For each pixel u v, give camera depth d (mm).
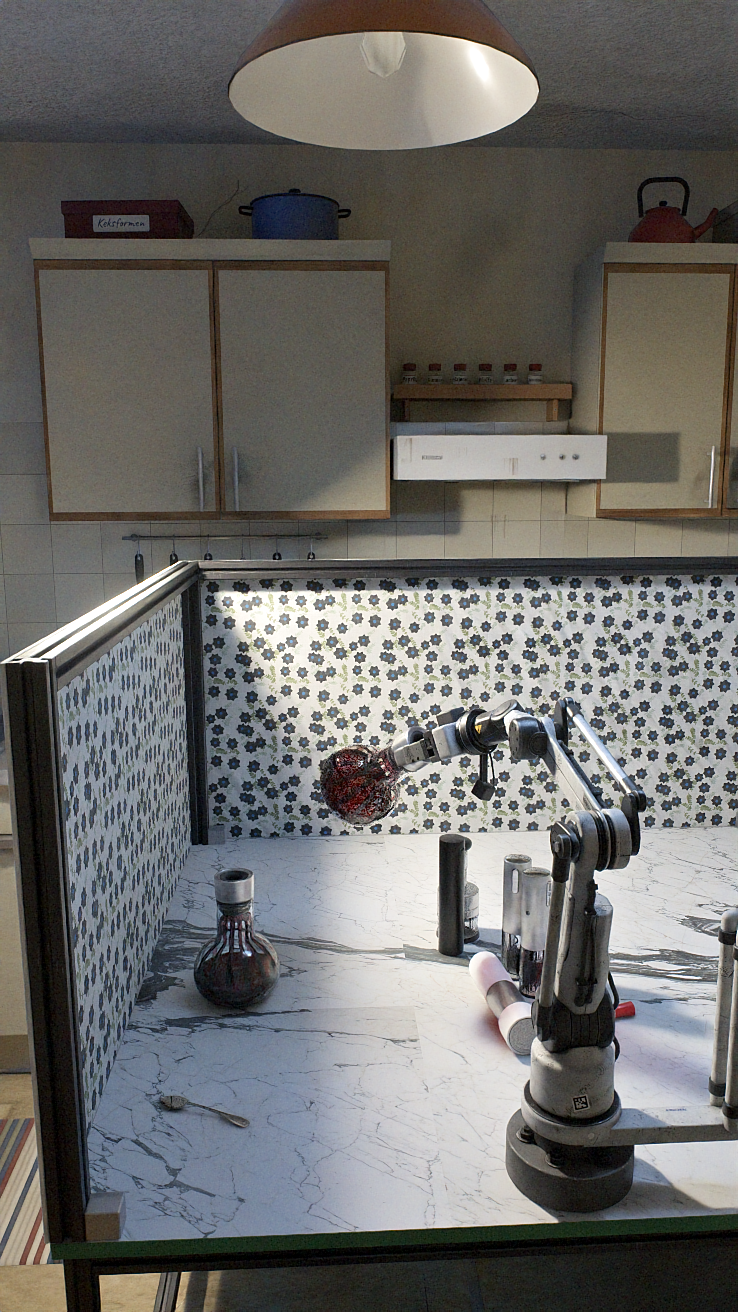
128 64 2289
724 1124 1185
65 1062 1083
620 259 2634
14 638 3055
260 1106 1372
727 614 2368
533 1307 1970
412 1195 1199
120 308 2592
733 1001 1155
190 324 2608
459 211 2906
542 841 2376
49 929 1055
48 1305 1979
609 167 2905
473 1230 1149
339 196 2881
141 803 1728
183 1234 1137
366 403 2669
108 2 1990
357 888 2107
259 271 2593
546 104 2549
